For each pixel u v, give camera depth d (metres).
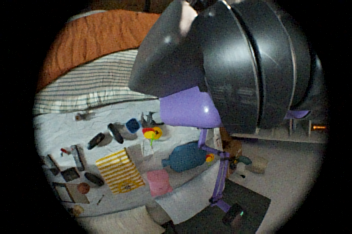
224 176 0.313
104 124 0.344
